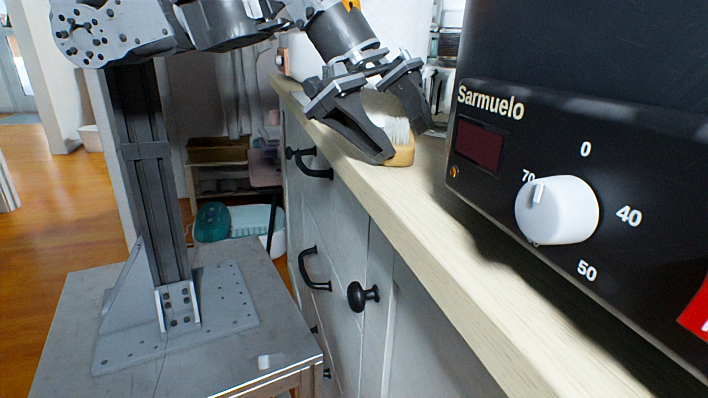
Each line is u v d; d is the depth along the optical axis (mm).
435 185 296
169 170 555
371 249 401
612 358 136
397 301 361
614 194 118
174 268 617
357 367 508
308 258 875
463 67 232
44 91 2751
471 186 198
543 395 130
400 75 378
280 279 776
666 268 104
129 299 600
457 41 416
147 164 538
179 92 2020
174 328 611
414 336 329
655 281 108
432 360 298
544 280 180
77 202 2134
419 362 323
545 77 161
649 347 142
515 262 194
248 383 541
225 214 1654
